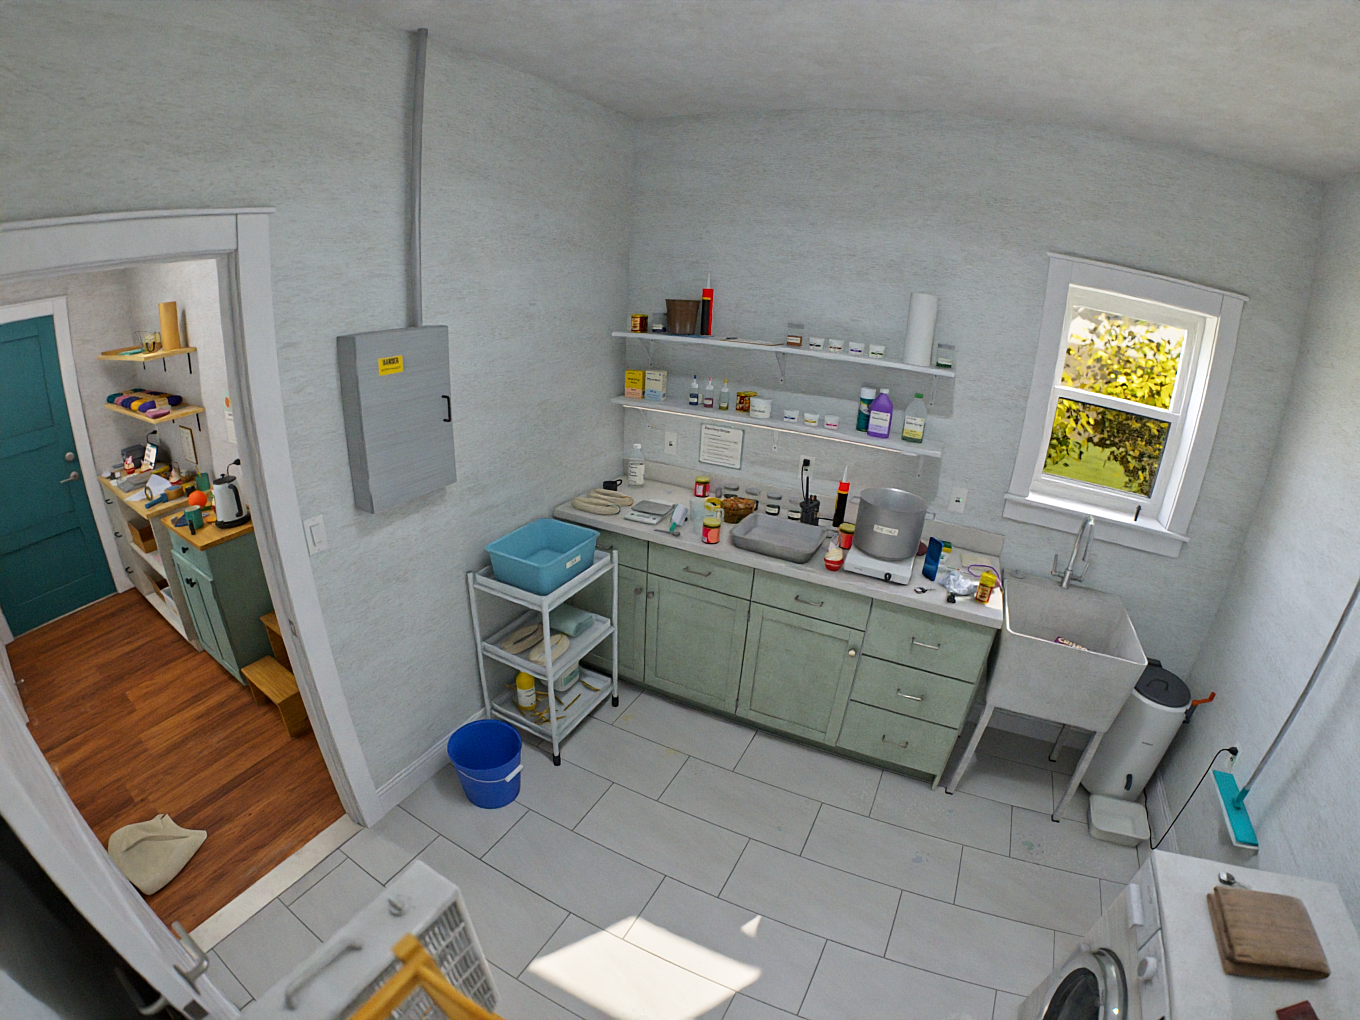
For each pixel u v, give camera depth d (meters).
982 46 1.243
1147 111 1.312
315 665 1.652
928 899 1.777
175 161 0.938
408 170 1.534
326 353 1.489
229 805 1.908
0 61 0.526
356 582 1.773
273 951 1.400
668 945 1.642
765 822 2.146
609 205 2.479
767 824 2.136
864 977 1.516
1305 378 1.451
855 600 2.148
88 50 0.660
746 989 1.497
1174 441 1.972
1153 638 2.141
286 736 2.333
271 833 1.835
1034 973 1.441
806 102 2.028
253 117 1.060
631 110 2.298
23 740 0.754
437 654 2.186
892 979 1.500
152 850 1.552
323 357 1.484
